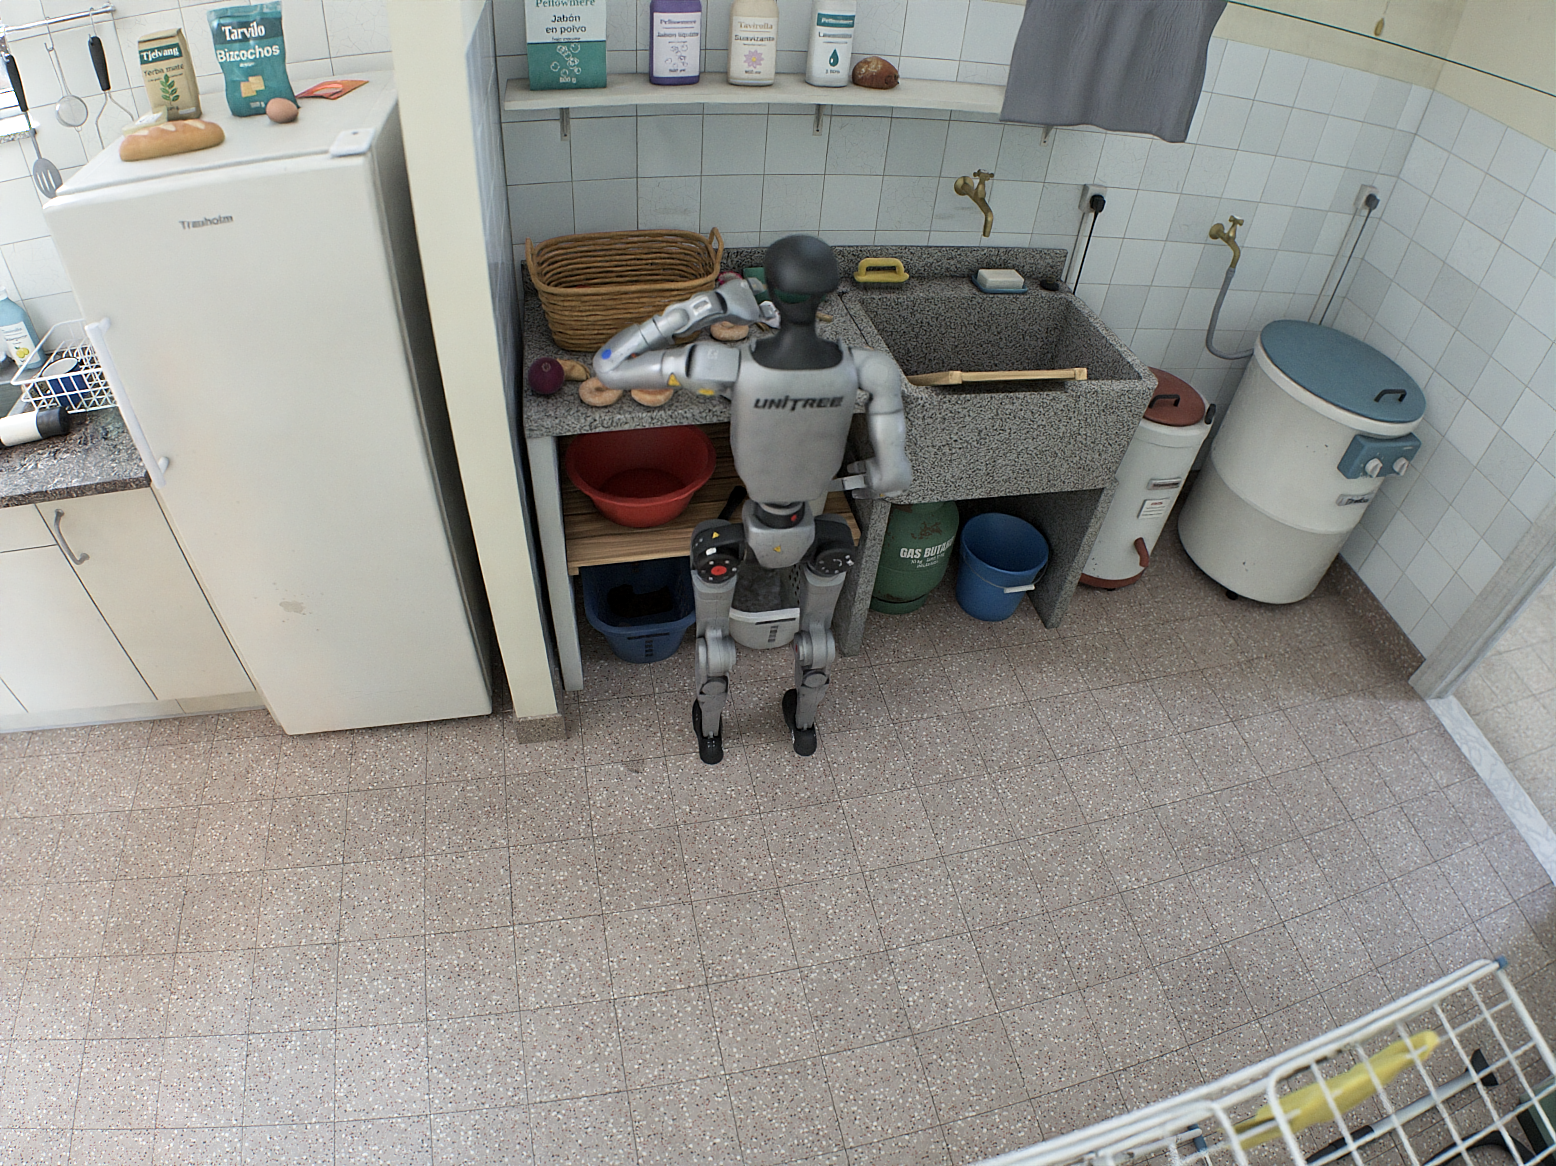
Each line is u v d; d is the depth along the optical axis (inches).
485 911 72.23
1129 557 101.52
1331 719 93.59
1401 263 92.01
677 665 93.71
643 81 66.06
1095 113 58.45
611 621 97.23
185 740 80.90
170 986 63.11
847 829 81.03
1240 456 96.80
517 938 70.78
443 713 83.46
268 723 83.61
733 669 93.88
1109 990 70.35
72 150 59.06
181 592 68.60
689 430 85.03
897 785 84.85
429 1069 61.87
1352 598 107.53
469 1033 64.40
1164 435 88.38
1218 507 101.97
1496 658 102.65
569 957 70.06
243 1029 61.70
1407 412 83.83
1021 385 73.83
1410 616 98.19
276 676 74.74
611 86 64.55
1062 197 85.14
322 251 49.52
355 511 64.22
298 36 58.94
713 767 84.97
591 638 95.49
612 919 72.92
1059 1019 68.43
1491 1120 59.79
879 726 89.83
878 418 58.10
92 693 74.22
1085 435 78.52
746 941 72.45
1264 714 93.69
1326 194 90.01
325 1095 59.10
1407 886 77.77
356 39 60.48
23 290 65.75
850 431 86.24
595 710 88.71
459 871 74.67
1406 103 82.30
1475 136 77.59
